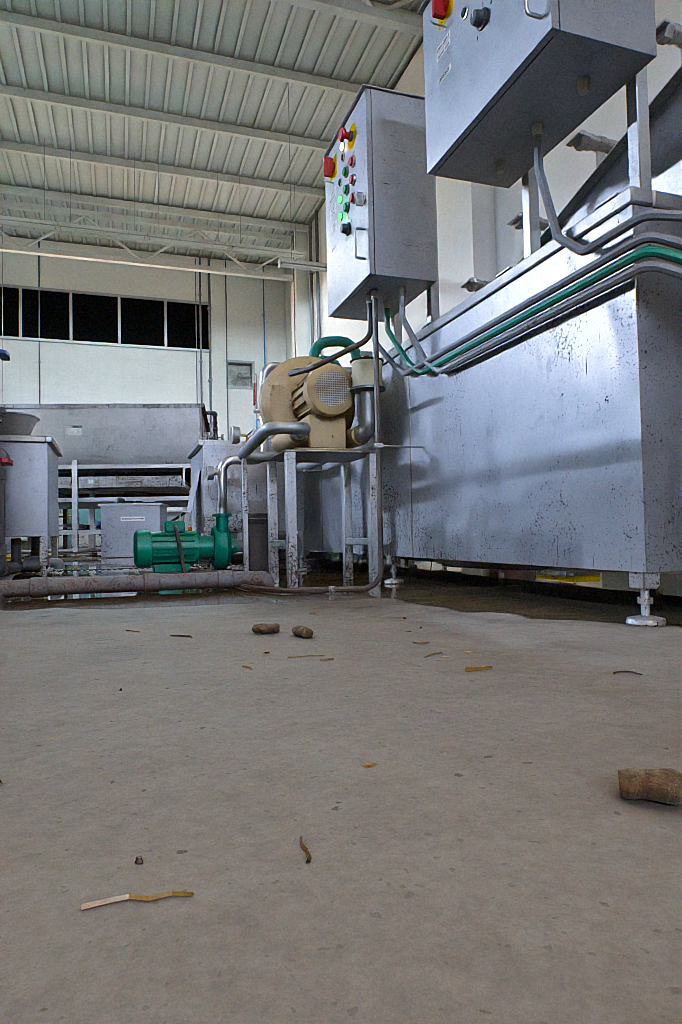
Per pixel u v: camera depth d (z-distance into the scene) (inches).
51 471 120.13
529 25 47.96
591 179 61.58
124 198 438.72
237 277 542.82
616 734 22.71
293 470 86.56
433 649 39.86
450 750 21.45
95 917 12.38
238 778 19.37
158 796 18.14
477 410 68.57
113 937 11.75
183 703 28.22
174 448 262.34
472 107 55.79
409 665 35.25
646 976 10.42
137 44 297.18
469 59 56.16
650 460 47.29
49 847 15.25
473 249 243.25
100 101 342.16
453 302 277.74
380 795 17.90
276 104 347.95
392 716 25.56
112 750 22.15
